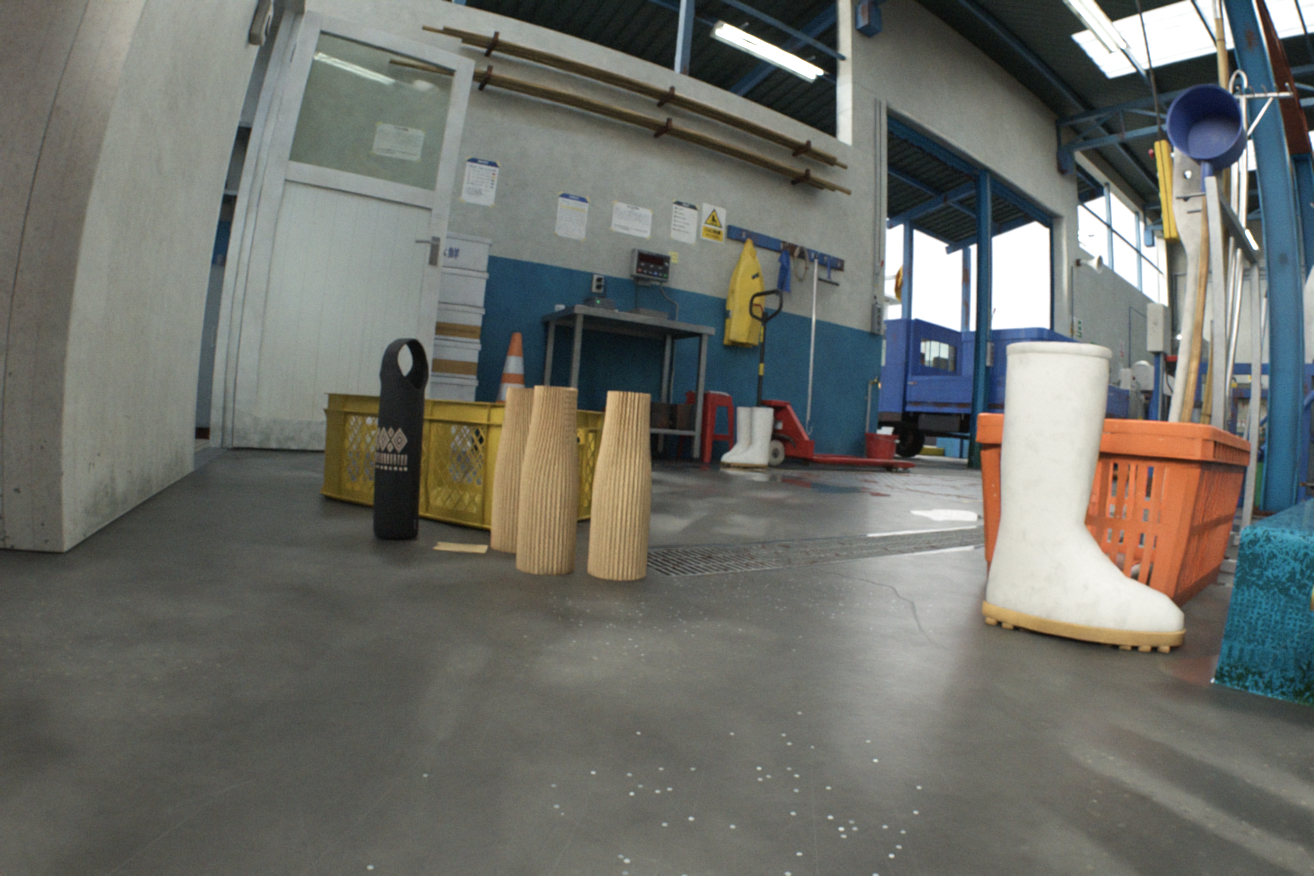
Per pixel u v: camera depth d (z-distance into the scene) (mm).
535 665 578
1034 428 746
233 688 418
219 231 2901
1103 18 4457
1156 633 647
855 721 498
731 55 6922
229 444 2327
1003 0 5499
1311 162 4136
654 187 4336
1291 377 2530
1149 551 815
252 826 267
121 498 895
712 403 4263
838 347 5354
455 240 3295
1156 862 267
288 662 490
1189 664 592
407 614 675
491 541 1080
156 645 455
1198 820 298
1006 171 6821
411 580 815
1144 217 9635
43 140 567
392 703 454
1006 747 439
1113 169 8850
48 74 551
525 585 861
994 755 427
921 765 419
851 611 845
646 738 453
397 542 1034
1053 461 730
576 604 796
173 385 1262
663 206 4384
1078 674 591
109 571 611
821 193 5176
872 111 5497
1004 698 539
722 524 1576
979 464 6851
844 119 5426
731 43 5154
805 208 5086
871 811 359
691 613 798
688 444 4610
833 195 5252
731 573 1043
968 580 1062
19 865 165
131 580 600
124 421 902
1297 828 258
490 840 305
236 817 270
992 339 6960
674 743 448
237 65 1320
